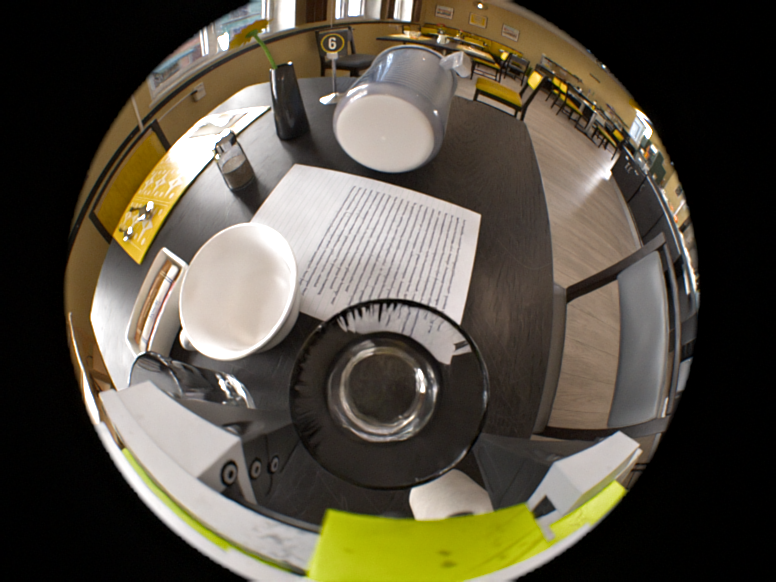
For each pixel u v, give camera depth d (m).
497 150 0.300
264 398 0.167
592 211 1.359
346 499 0.139
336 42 0.212
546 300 0.210
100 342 0.145
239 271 0.188
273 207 0.236
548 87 2.821
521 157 0.302
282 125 0.261
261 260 0.189
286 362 0.180
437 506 0.098
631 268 0.315
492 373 0.183
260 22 0.076
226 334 0.168
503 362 0.187
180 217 0.232
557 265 1.115
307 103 0.337
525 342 0.194
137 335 0.149
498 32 2.012
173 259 0.180
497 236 0.235
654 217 0.862
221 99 0.795
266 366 0.177
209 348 0.128
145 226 0.223
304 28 0.809
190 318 0.135
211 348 0.130
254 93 0.389
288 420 0.078
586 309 1.026
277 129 0.270
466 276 0.215
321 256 0.215
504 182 0.270
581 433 0.304
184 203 0.241
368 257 0.217
